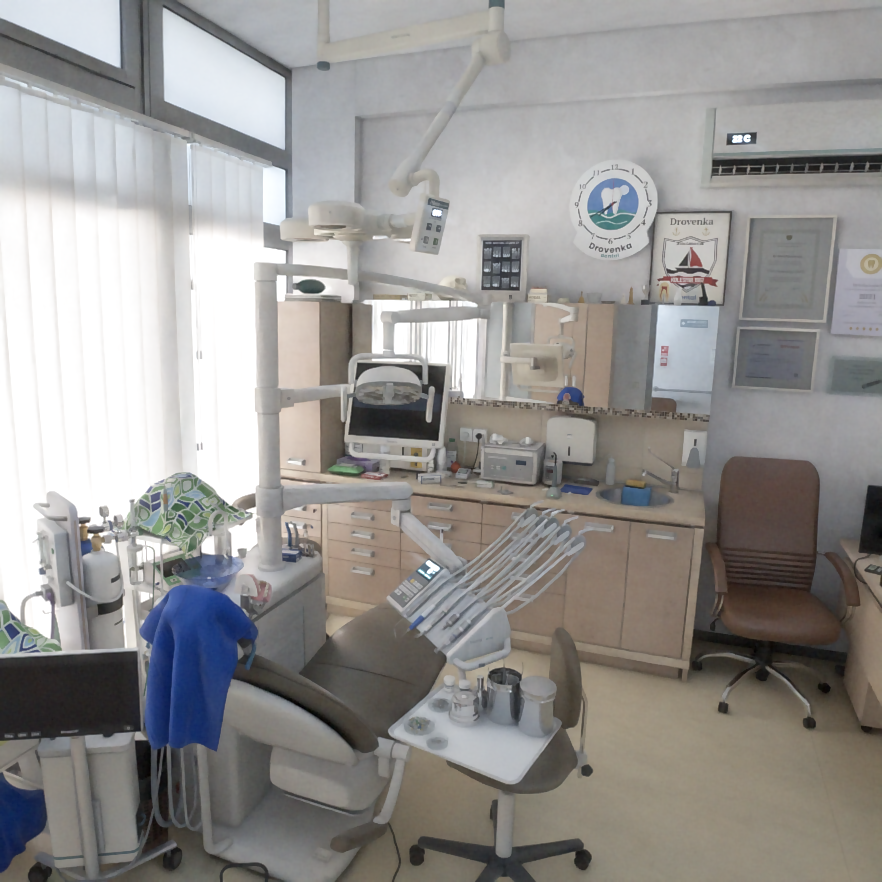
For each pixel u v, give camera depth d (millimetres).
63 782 1949
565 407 3832
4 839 2019
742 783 2673
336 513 4019
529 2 3214
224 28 3575
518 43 3677
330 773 2104
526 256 3812
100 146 2769
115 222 2870
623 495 3807
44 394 2633
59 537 2291
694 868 2239
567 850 2210
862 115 3060
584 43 3559
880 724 2954
